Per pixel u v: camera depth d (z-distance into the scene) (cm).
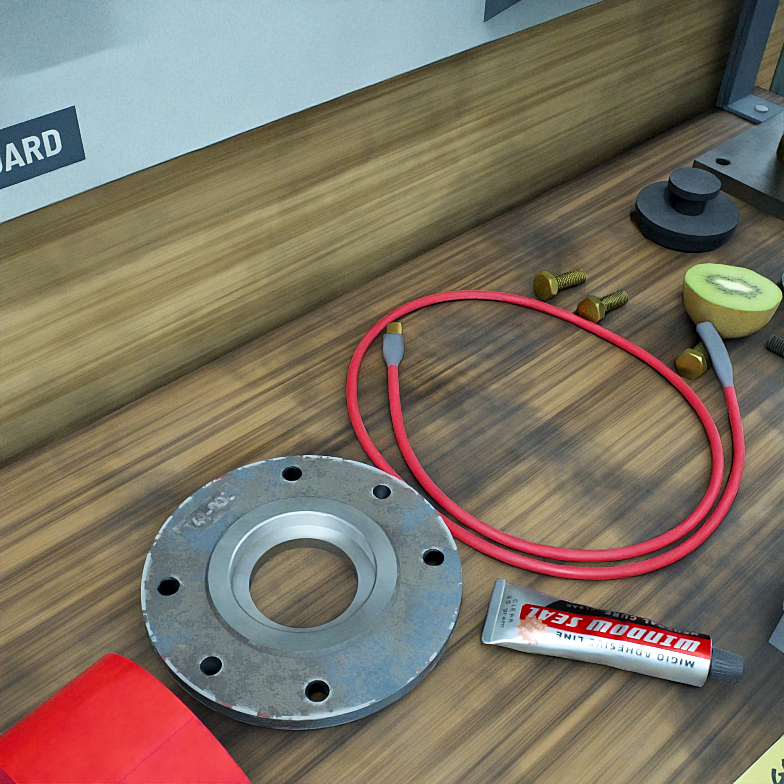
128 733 29.3
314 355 58.9
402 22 51.6
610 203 72.9
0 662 42.9
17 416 52.1
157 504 49.9
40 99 39.9
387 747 40.7
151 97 43.5
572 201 72.9
